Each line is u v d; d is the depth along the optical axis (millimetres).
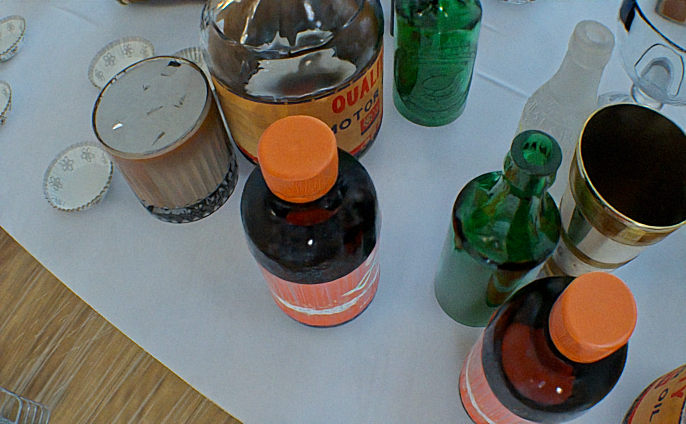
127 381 1186
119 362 1206
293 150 281
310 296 357
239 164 513
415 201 487
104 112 417
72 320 1255
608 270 381
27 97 574
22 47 613
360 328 441
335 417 411
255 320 449
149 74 431
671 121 325
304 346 437
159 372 1193
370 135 479
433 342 432
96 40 603
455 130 516
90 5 633
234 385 426
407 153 508
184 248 480
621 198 402
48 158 533
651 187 368
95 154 517
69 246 487
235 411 416
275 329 445
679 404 290
